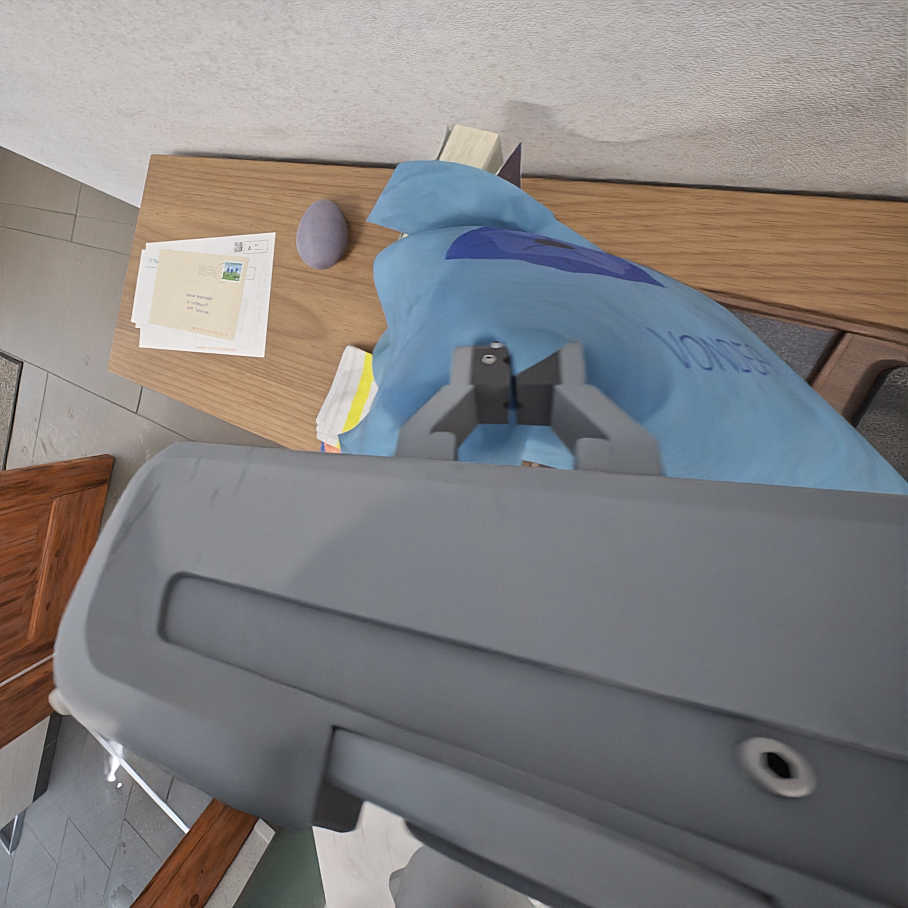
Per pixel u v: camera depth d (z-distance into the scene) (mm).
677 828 59
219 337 641
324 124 480
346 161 566
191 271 663
